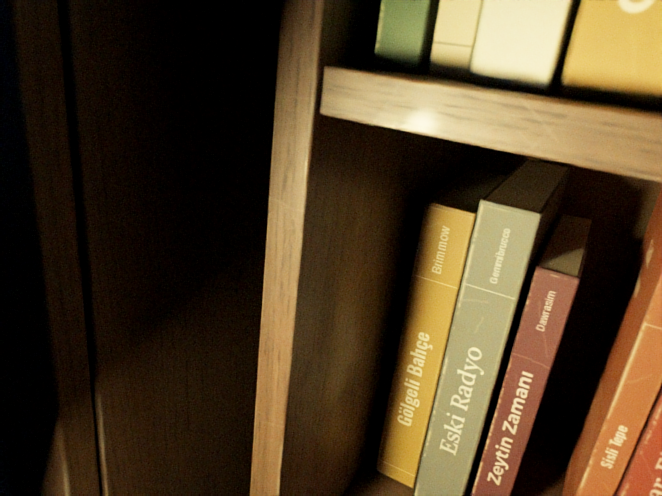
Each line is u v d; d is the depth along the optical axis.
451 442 0.364
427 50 0.209
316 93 0.202
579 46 0.177
